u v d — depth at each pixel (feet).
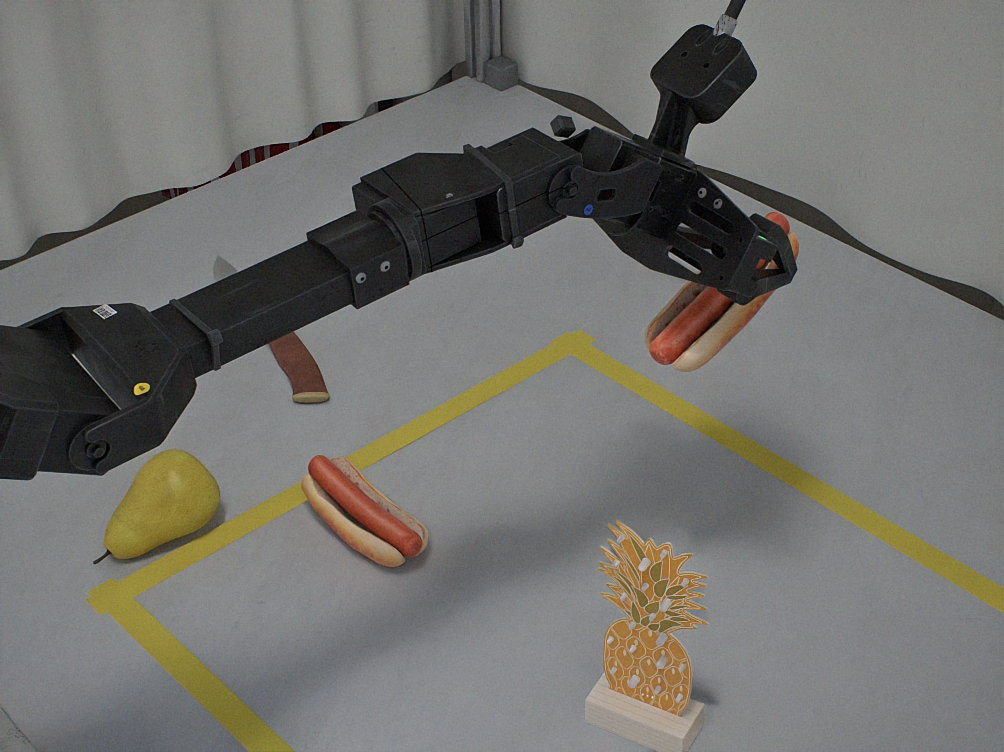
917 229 5.067
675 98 3.194
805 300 5.017
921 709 3.712
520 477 4.378
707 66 3.176
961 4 4.598
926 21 4.714
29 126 5.169
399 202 2.939
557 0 5.933
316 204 5.520
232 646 3.904
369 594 4.036
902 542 4.150
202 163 5.605
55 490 4.369
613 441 4.492
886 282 5.088
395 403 4.644
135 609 4.007
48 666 3.863
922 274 5.749
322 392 4.642
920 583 4.033
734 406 4.606
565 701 3.749
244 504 4.310
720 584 4.042
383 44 5.983
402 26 5.968
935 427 4.516
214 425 4.578
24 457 2.511
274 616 3.981
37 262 5.263
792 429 4.520
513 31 6.159
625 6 5.667
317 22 5.749
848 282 5.092
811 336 4.867
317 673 3.831
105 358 2.686
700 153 5.658
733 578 4.058
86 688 3.806
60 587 4.074
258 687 3.799
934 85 4.785
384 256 2.861
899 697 3.741
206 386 4.723
